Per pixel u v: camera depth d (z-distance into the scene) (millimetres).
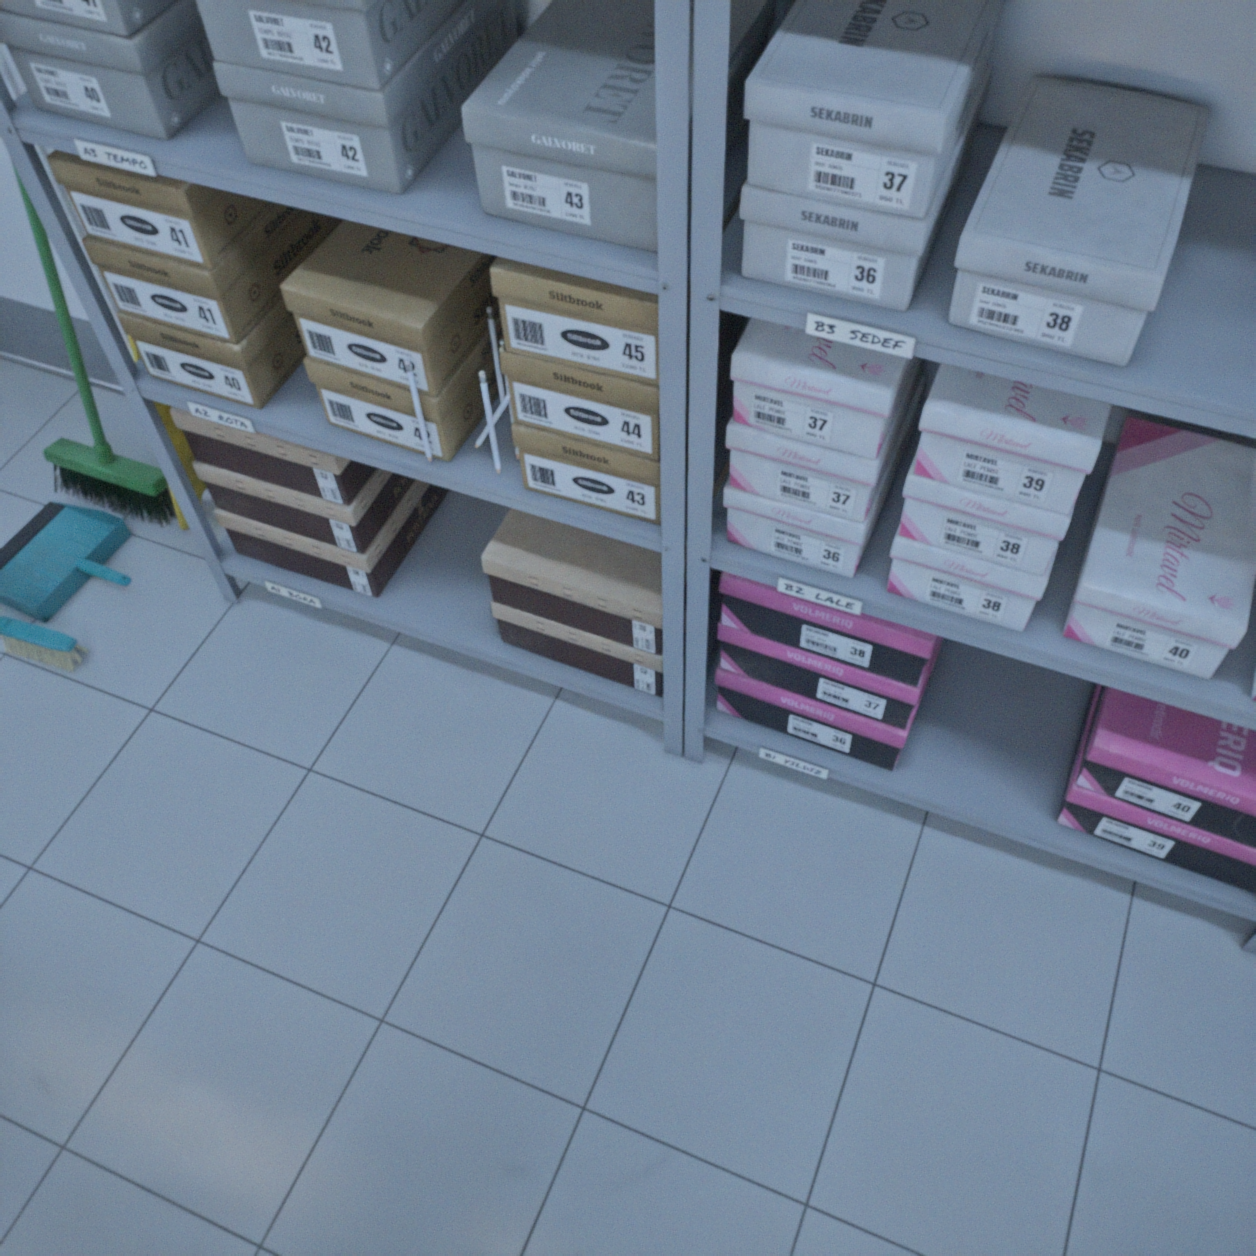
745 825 1979
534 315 1422
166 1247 1633
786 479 1478
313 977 1851
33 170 1559
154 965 1870
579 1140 1697
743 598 1704
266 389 1798
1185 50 1289
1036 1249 1596
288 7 1241
